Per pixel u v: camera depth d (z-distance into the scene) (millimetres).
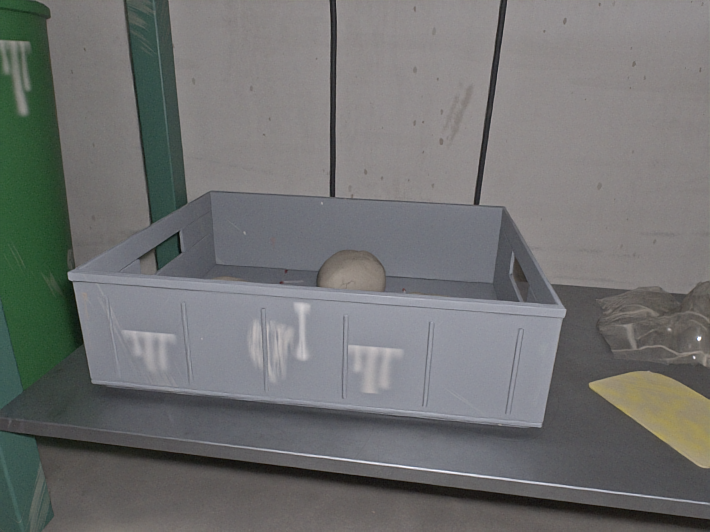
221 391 454
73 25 772
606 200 753
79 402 456
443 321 402
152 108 690
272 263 727
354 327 413
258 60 752
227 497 556
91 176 856
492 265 688
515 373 407
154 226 554
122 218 876
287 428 430
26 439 479
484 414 427
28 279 628
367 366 425
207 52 759
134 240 516
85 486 566
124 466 595
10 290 609
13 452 465
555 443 421
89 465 595
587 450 414
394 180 787
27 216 611
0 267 593
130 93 797
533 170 752
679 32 665
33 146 606
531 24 686
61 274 686
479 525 530
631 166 731
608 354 556
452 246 686
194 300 423
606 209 757
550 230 780
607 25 674
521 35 692
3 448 453
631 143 721
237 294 416
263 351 429
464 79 722
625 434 434
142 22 652
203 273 695
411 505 552
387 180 788
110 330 441
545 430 436
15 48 557
